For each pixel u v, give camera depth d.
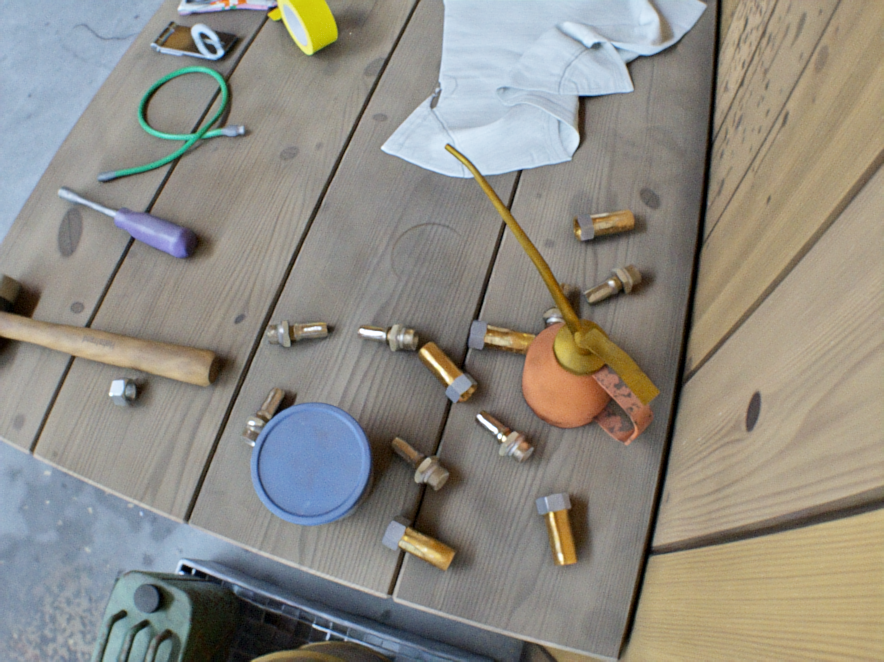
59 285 0.586
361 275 0.568
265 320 0.557
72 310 0.573
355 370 0.532
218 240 0.594
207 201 0.614
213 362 0.522
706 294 0.508
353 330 0.547
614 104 0.635
